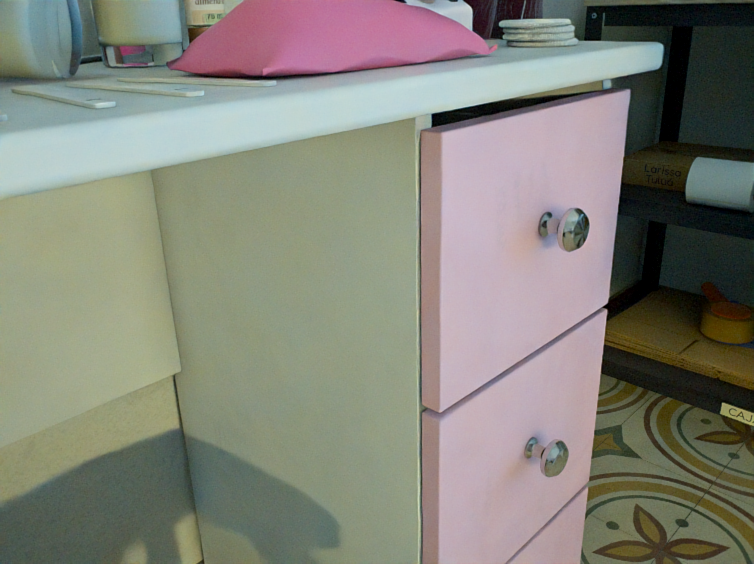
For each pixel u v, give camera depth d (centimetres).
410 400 50.6
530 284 53.9
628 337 141.4
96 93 33.0
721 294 148.8
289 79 36.4
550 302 57.1
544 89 45.0
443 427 49.8
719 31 147.6
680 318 148.7
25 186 23.2
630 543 107.2
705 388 128.1
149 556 85.0
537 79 43.9
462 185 44.3
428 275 45.8
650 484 120.0
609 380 153.0
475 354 50.5
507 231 49.6
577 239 50.9
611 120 57.1
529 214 51.2
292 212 54.1
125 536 81.7
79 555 77.8
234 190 58.9
